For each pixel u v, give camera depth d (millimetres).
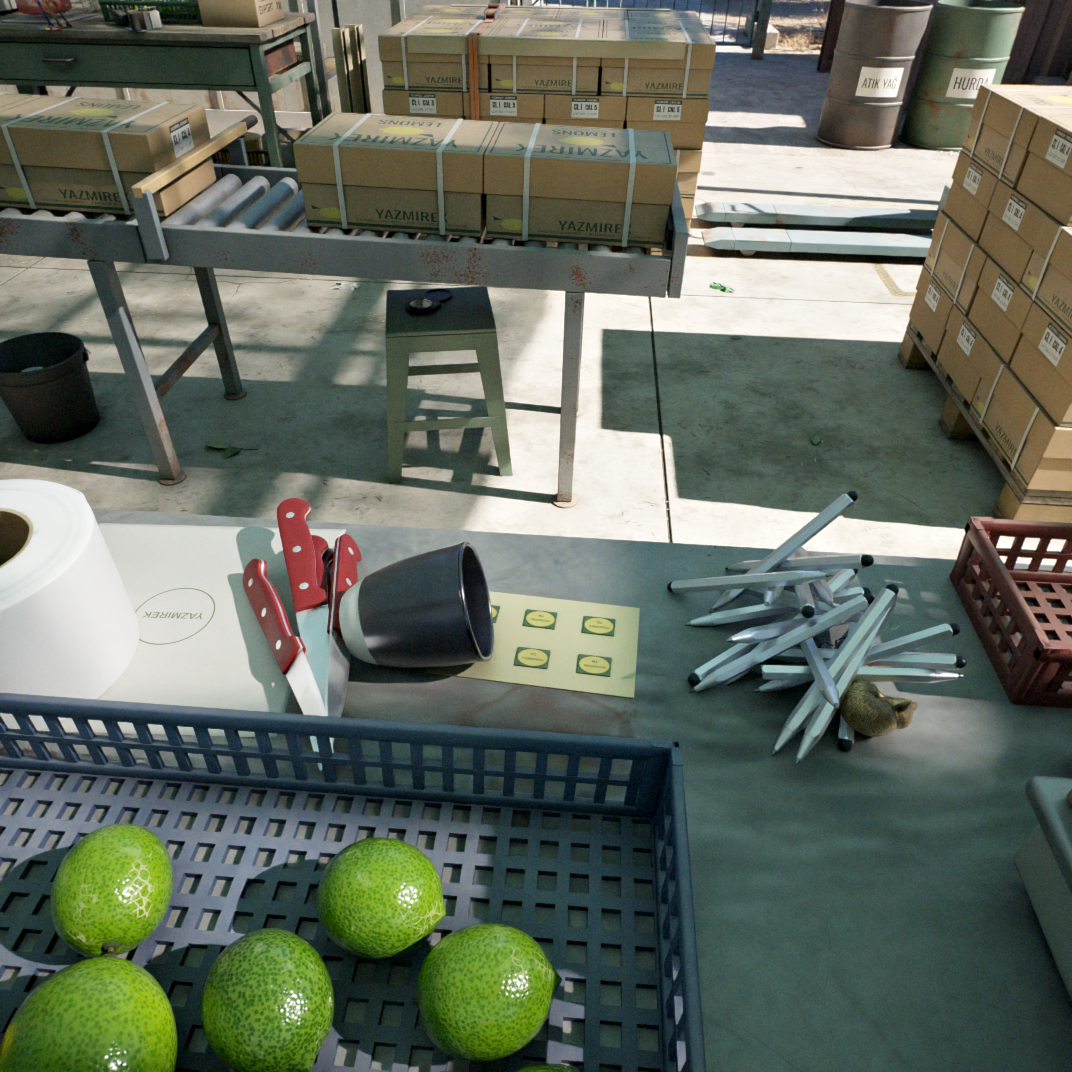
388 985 402
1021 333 1993
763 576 569
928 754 519
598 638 595
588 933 423
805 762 513
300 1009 348
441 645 523
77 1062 317
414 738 450
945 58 4761
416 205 1738
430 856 455
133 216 1868
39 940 417
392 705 545
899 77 4771
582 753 446
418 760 463
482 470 2210
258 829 467
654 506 2089
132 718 459
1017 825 480
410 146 1685
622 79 2904
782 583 558
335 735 454
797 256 3540
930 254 2541
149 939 418
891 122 4940
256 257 1735
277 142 3132
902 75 4772
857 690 516
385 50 2903
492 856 456
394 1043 382
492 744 447
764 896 444
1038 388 1898
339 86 3225
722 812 485
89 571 517
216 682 559
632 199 1689
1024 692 543
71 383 2223
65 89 5005
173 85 3029
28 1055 319
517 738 442
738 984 408
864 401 2534
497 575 650
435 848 459
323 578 615
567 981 409
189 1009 392
